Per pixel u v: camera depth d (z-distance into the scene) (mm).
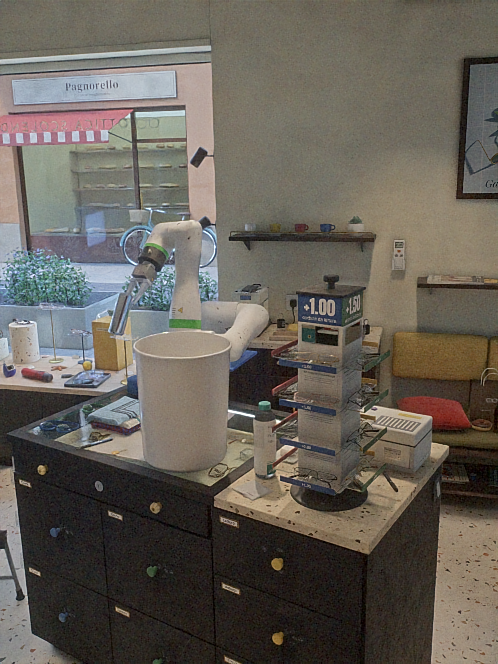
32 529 2297
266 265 3683
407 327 3568
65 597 2277
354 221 3385
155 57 3751
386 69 3288
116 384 3780
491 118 3201
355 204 3482
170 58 3732
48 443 2167
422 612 2094
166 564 1963
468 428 3317
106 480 2029
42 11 3658
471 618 2614
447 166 3324
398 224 3451
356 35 3285
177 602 1973
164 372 1840
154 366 1847
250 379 3417
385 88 3310
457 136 3279
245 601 1821
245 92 3487
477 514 3379
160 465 1934
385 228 3473
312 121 3436
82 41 3642
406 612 1940
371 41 3274
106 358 4030
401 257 3462
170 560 1950
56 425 2389
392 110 3326
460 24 3158
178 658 2025
